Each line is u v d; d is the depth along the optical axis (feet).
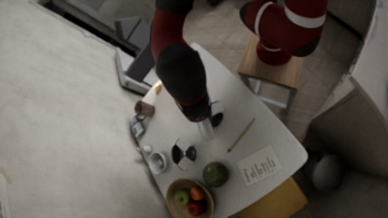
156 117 2.543
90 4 4.846
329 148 2.513
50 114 1.362
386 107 0.484
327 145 2.553
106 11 5.683
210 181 1.440
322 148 2.755
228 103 1.933
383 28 0.463
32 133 0.922
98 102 2.546
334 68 2.965
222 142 1.830
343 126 1.421
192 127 2.116
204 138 1.308
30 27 1.414
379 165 0.641
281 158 1.405
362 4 1.331
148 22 7.702
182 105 1.126
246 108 1.789
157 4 0.863
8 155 0.425
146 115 2.475
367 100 0.692
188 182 1.817
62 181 0.974
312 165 2.206
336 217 0.969
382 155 0.574
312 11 0.590
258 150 1.573
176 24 1.017
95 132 1.998
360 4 1.414
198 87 0.931
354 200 0.878
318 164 1.903
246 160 1.607
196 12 6.660
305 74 3.482
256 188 1.440
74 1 4.077
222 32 5.435
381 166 0.591
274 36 1.158
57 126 1.384
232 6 5.569
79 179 1.206
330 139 2.186
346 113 1.199
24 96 0.990
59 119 1.482
